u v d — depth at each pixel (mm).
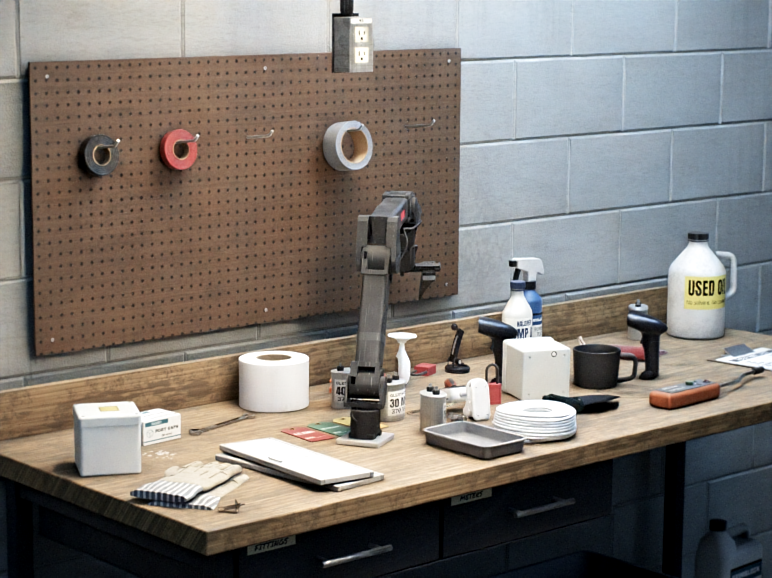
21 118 3931
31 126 3920
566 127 4991
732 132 5439
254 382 4207
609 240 5153
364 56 3742
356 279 4547
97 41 4029
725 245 5480
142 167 4110
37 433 4001
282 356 4301
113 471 3689
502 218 4879
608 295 5130
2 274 3947
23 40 3913
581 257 5089
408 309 4703
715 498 5593
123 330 4129
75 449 3753
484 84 4780
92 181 4032
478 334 4815
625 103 5129
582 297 5111
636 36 5125
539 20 4878
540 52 4894
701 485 5543
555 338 5002
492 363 4293
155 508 3468
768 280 5631
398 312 4683
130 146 4083
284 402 4208
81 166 4009
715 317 5051
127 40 4077
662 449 5412
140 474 3697
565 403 4164
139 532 3595
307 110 4387
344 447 3913
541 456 3867
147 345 4206
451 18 4679
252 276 4341
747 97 5464
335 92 4434
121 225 4093
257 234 4336
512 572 4683
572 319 5036
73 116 3982
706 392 4333
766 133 5541
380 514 3662
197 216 4221
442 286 4734
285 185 4372
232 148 4260
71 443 3932
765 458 5728
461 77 4725
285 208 4380
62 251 4004
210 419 4145
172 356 4255
